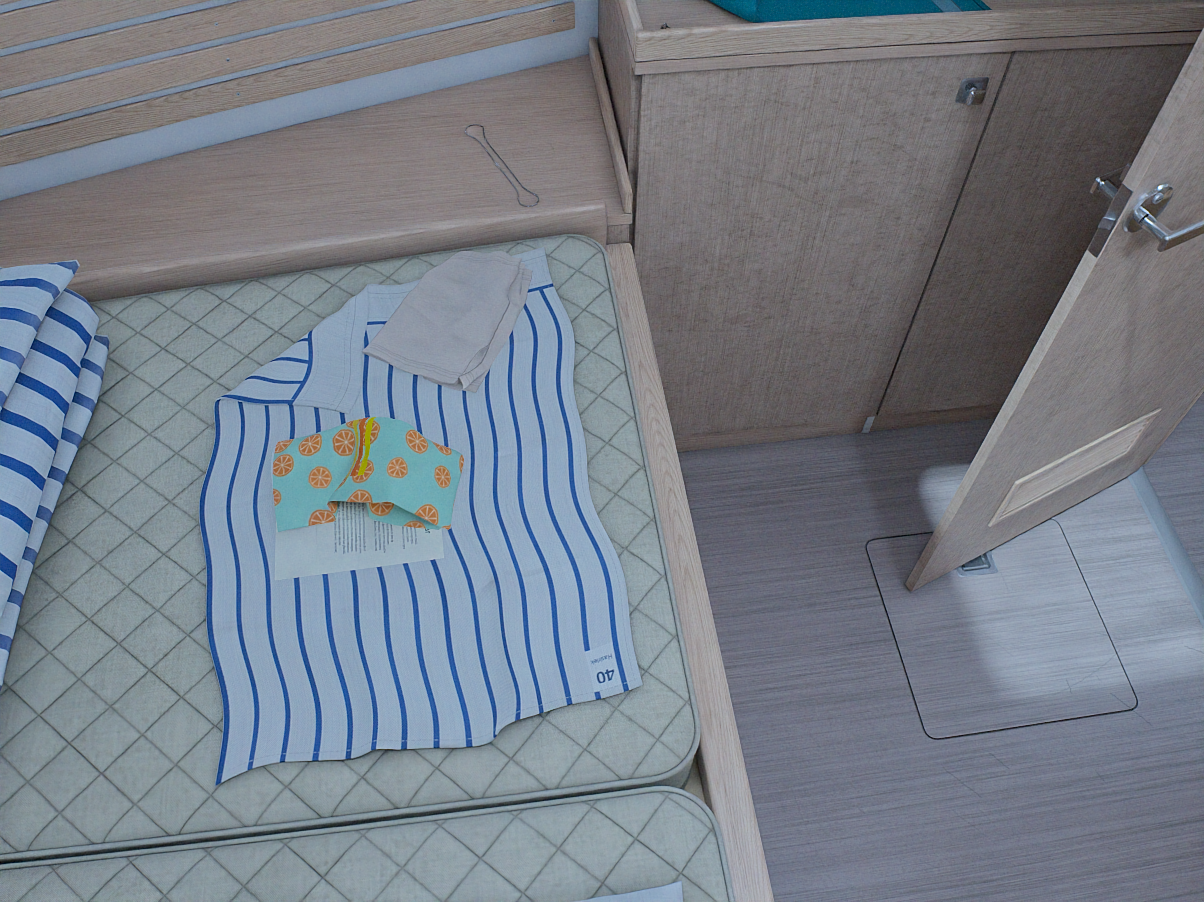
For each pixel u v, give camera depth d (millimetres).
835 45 1276
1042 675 1764
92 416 1176
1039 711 1726
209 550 1066
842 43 1275
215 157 1465
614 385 1211
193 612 1031
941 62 1327
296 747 944
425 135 1495
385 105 1537
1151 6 1286
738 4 1306
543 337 1243
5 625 976
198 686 985
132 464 1137
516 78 1578
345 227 1379
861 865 1578
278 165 1454
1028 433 1496
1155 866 1574
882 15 1320
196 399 1193
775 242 1564
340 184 1430
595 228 1387
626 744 957
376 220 1387
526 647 1003
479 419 1165
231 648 1002
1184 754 1681
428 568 1057
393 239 1330
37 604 1034
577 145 1483
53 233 1372
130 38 1308
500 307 1241
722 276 1610
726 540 1920
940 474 2011
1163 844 1594
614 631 1016
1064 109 1418
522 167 1453
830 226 1551
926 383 1927
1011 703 1734
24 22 1238
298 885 879
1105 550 1912
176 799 921
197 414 1182
